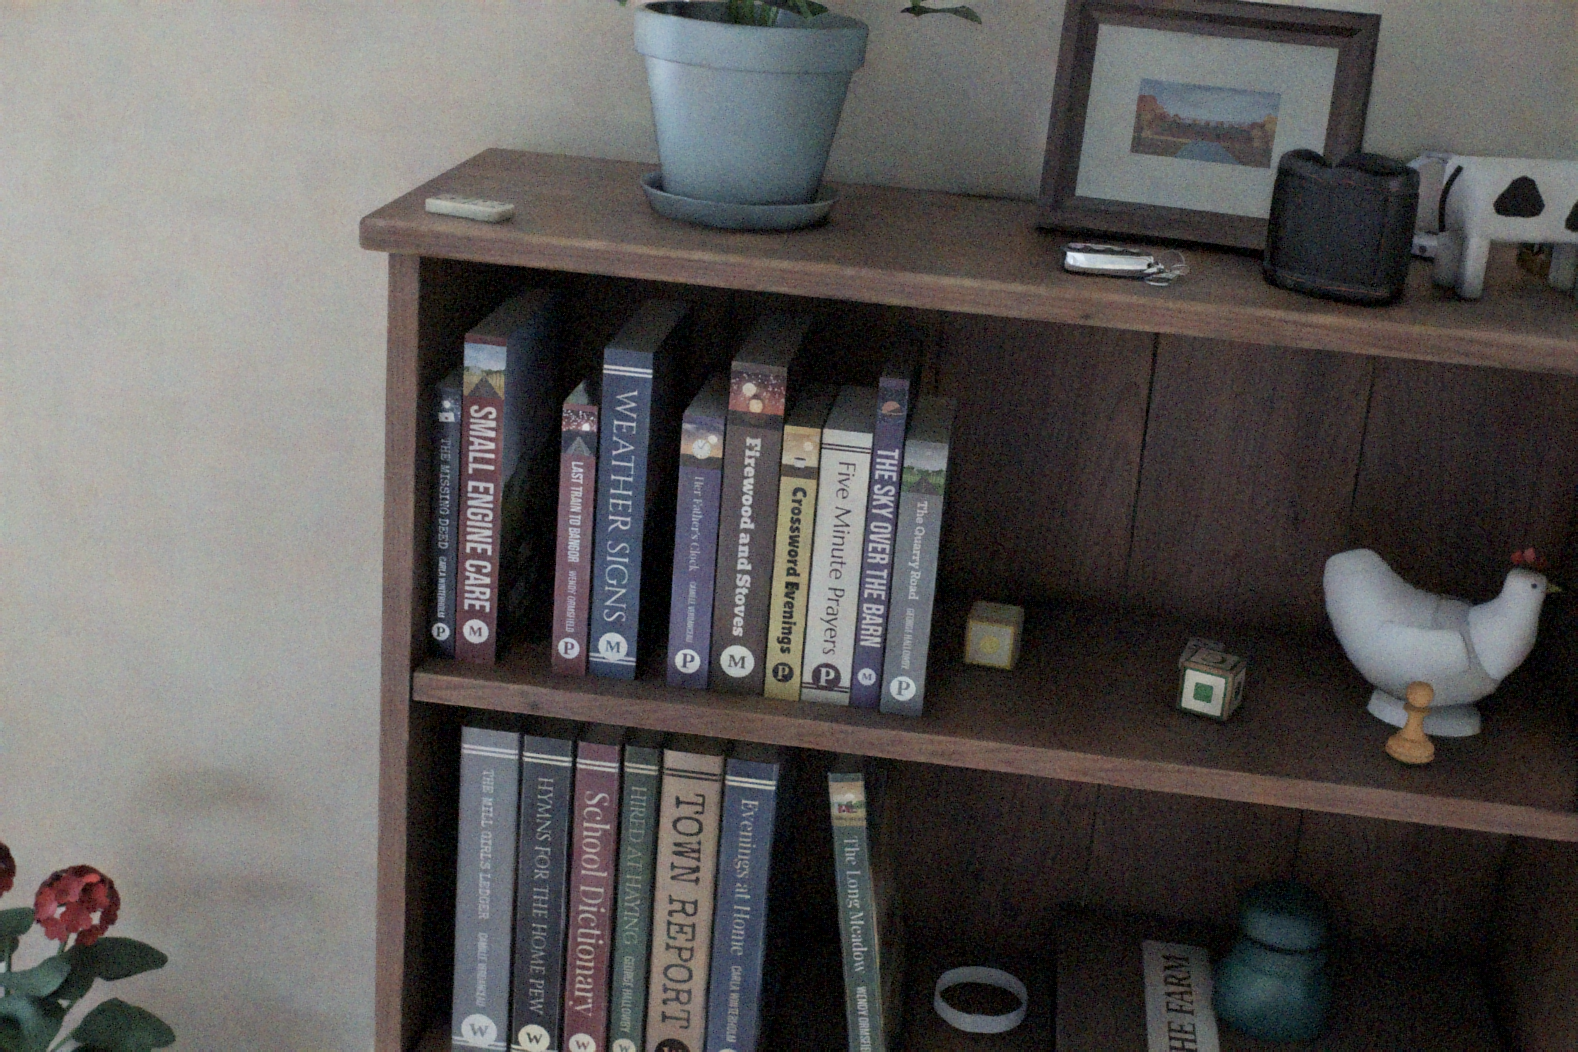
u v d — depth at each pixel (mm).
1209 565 1492
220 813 1684
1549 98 1409
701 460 1277
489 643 1327
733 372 1259
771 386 1259
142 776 1682
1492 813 1254
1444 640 1314
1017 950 1597
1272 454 1464
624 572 1304
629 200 1323
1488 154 1424
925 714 1310
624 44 1469
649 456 1287
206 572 1624
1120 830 1559
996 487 1494
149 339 1574
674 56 1232
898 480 1267
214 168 1530
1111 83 1322
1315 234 1196
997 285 1180
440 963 1466
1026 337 1460
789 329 1346
